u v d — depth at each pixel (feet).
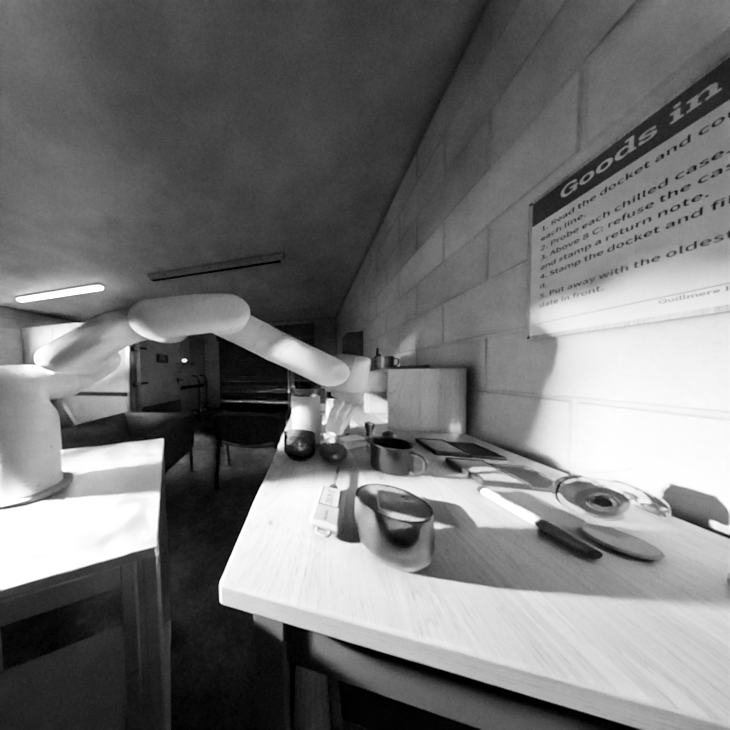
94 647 1.822
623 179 1.181
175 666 2.138
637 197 1.132
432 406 2.417
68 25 2.198
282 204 4.584
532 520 0.959
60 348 1.181
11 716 1.459
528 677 0.505
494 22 2.026
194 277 8.026
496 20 1.993
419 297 3.452
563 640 0.557
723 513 0.928
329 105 2.888
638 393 1.162
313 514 0.996
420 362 3.454
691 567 0.754
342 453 1.591
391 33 2.278
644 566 0.760
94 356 1.265
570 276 1.426
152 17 2.155
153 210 4.704
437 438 2.209
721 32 0.920
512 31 1.839
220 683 2.017
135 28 2.222
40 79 2.596
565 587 0.691
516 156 1.821
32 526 0.988
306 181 4.037
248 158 3.589
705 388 0.965
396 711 1.453
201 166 3.717
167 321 1.068
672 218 1.024
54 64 2.472
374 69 2.549
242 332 1.358
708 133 0.929
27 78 2.586
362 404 4.511
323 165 3.728
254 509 1.105
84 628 2.469
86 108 2.885
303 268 7.440
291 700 1.907
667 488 1.073
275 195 4.348
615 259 1.216
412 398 2.466
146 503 1.151
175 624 2.496
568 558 0.796
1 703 1.518
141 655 0.877
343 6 2.105
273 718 0.754
